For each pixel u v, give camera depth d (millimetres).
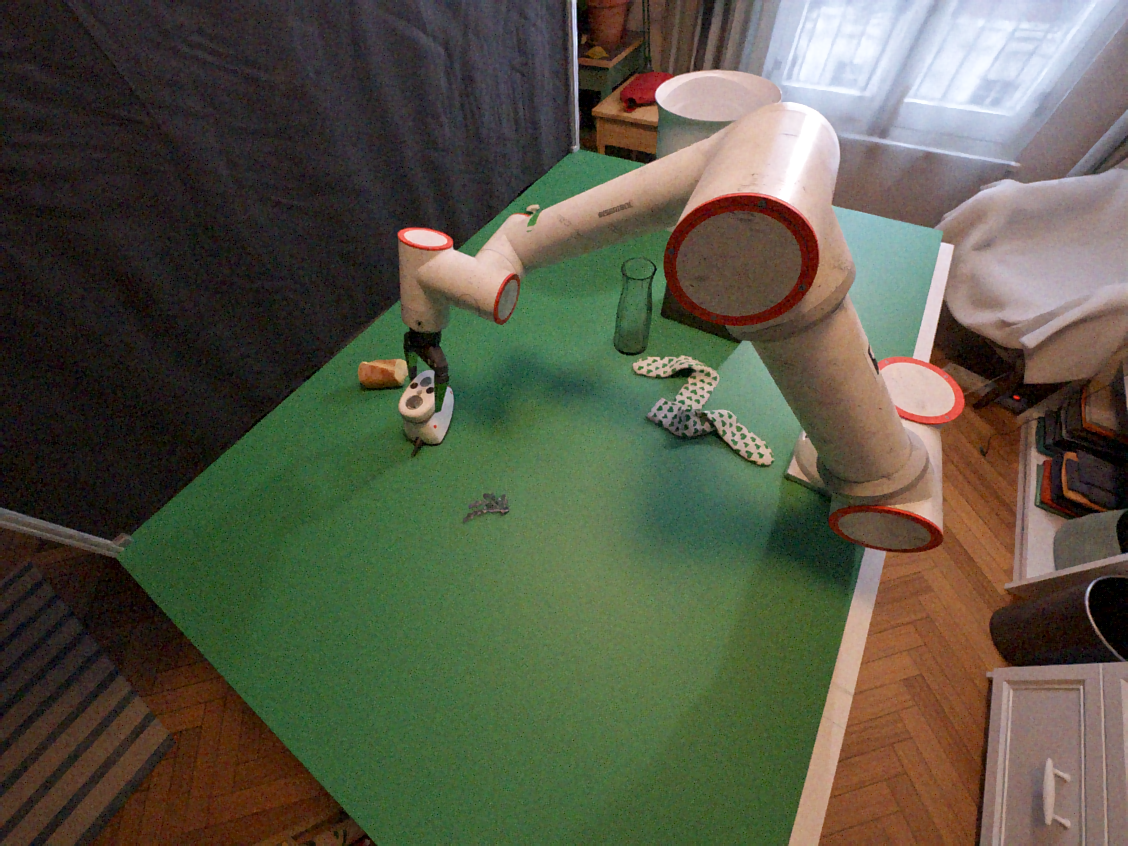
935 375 570
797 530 696
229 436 864
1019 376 1470
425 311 651
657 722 570
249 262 762
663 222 492
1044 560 1271
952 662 1210
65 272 574
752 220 292
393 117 874
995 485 1484
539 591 674
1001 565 1341
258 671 639
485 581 688
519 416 863
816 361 382
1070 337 1277
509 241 625
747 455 769
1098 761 826
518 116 1189
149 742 1240
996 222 1453
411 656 635
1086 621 976
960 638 1241
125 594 1495
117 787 1185
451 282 596
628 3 1962
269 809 1140
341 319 984
